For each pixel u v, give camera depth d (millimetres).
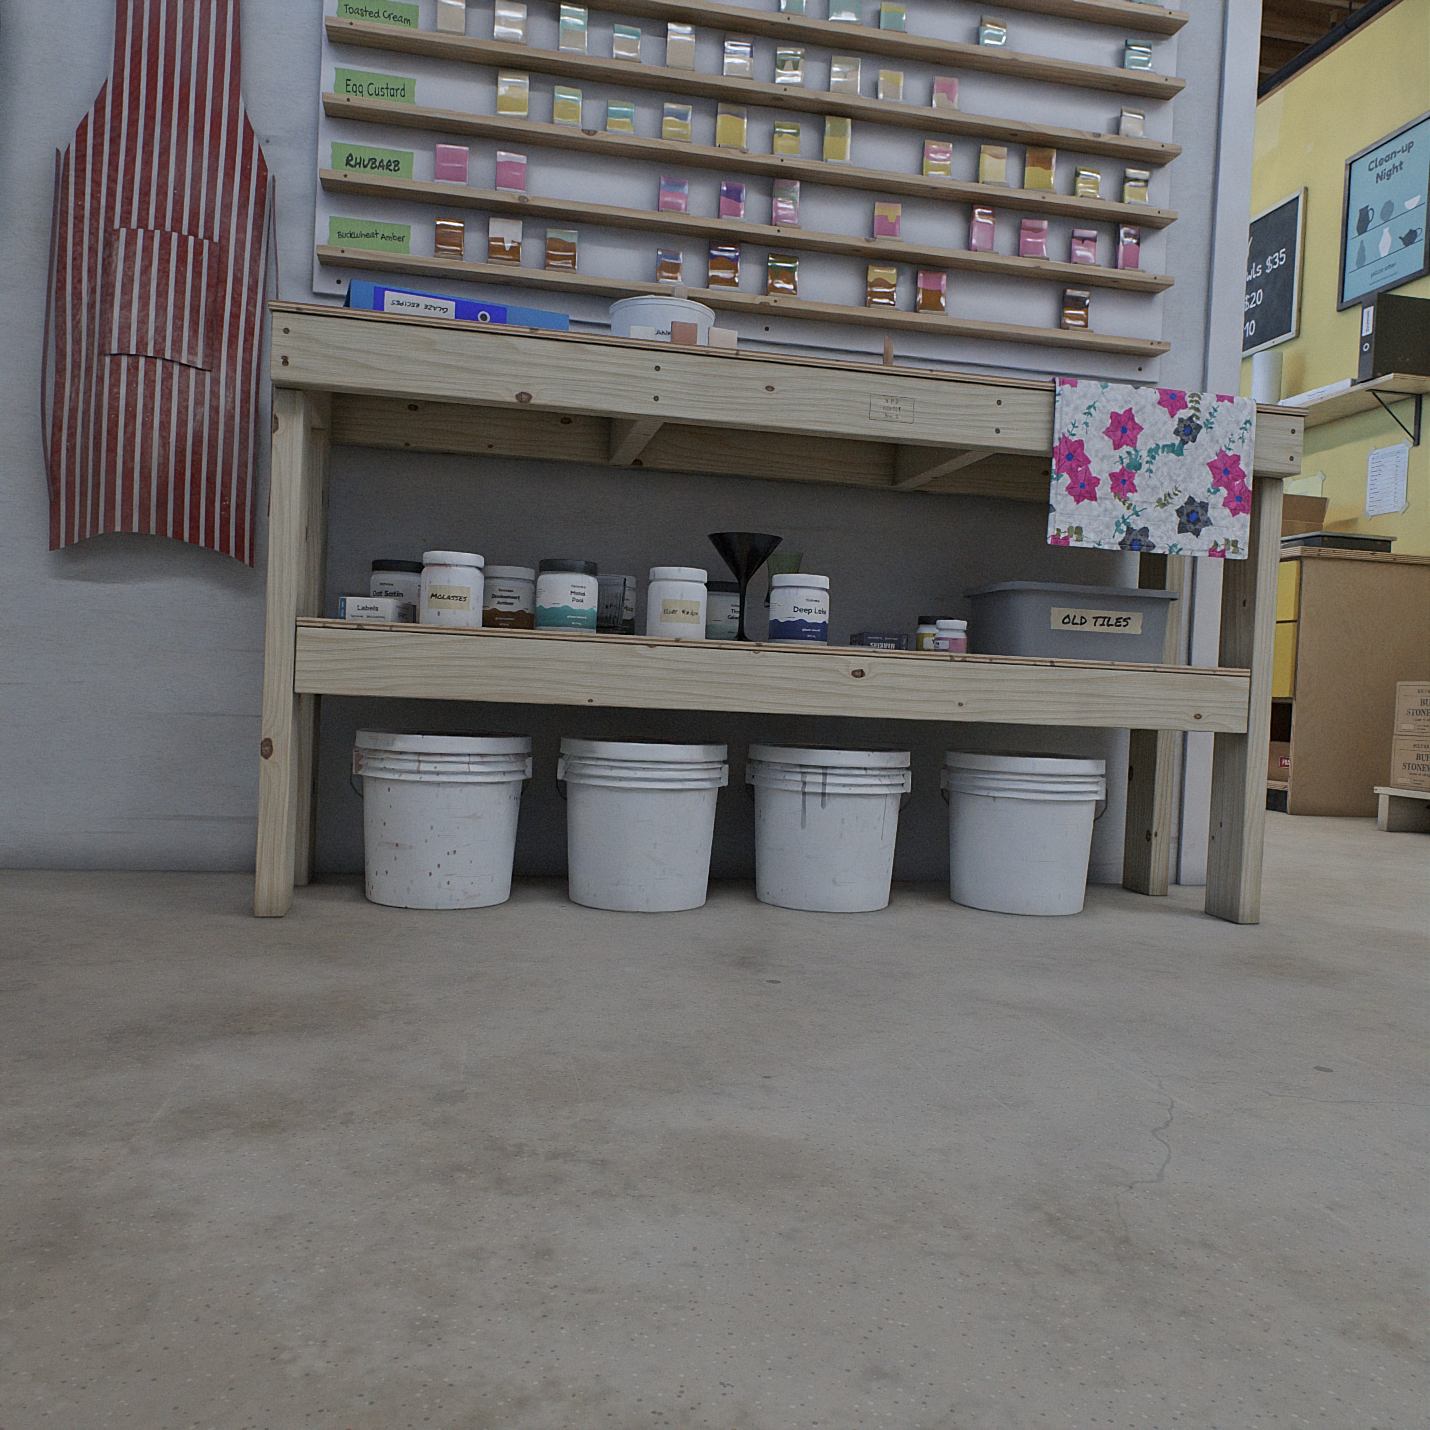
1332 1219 780
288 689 1571
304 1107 894
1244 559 1884
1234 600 1904
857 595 2123
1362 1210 797
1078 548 2205
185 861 1912
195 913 1582
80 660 1873
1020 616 1861
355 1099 916
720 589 1914
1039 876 1848
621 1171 803
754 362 1645
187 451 1847
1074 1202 787
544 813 2023
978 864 1883
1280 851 2900
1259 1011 1319
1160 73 2197
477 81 1956
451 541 1980
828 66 2072
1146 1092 1020
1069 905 1871
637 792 1713
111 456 1804
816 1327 616
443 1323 604
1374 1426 554
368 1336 589
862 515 2120
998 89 2135
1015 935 1688
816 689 1717
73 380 1819
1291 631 4003
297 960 1349
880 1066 1058
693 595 1732
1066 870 1859
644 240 2017
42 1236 677
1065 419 1727
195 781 1911
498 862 1730
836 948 1545
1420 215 4285
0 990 1174
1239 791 1872
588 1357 579
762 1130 890
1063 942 1653
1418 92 4333
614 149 1979
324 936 1478
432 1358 573
